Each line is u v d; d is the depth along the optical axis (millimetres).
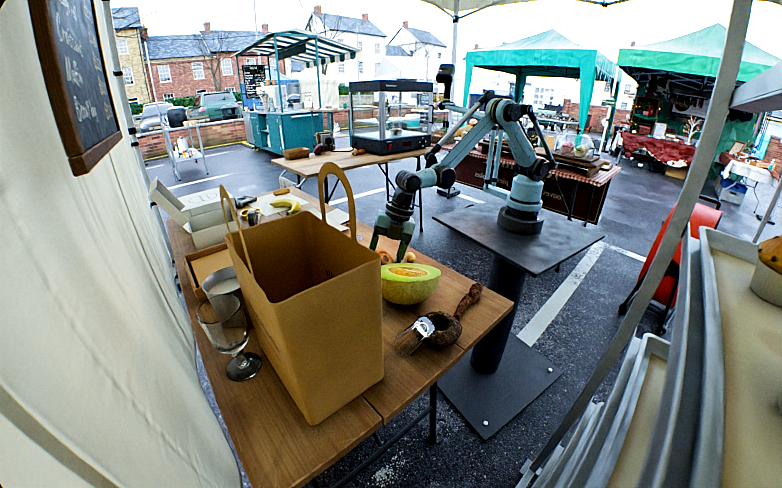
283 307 281
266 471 328
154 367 487
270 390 439
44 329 204
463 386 1227
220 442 727
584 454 290
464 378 1264
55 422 165
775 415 121
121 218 723
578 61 4771
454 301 646
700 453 101
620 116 11418
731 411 132
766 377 146
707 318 182
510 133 753
